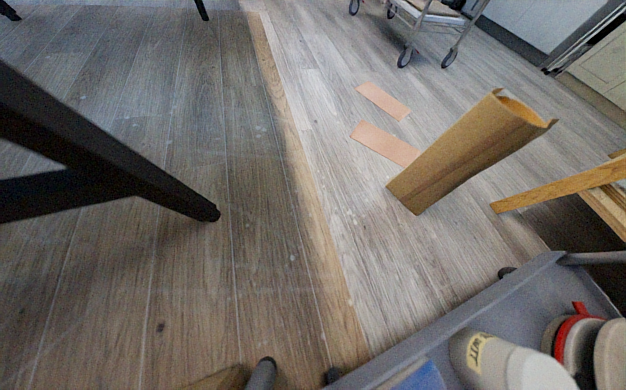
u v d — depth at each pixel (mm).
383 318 352
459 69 1053
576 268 320
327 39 957
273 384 255
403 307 367
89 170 165
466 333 232
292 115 604
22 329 262
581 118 1019
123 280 315
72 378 248
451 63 1080
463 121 260
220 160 472
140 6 831
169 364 273
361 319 345
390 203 491
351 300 358
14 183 170
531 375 157
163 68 624
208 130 516
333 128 606
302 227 417
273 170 483
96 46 631
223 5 976
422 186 391
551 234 529
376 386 206
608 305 289
